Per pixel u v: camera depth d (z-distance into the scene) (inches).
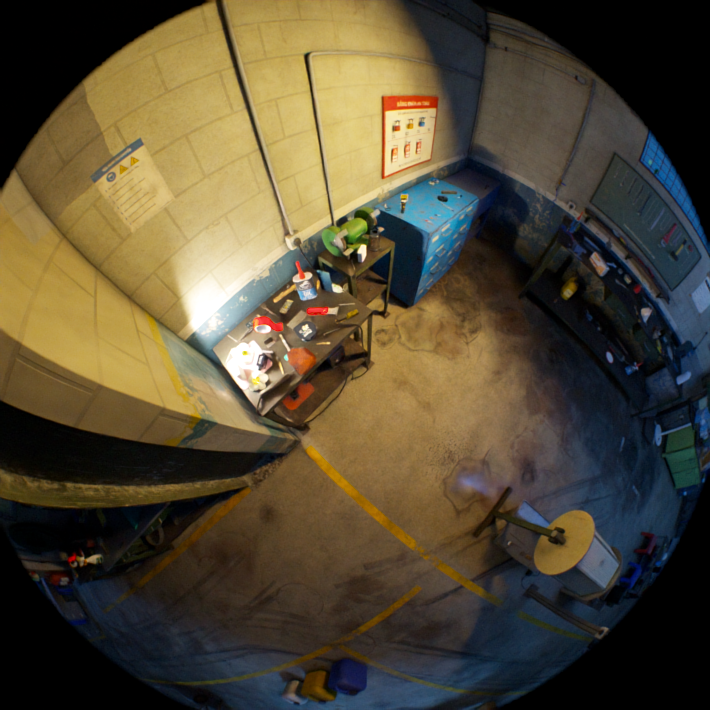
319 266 60.39
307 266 56.90
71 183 8.97
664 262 23.38
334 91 24.24
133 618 31.85
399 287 78.93
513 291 84.99
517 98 32.22
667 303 27.45
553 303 72.34
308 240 50.69
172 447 29.57
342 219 53.48
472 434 65.08
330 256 53.23
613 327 63.56
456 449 63.94
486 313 81.60
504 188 70.42
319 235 52.05
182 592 46.00
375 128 36.63
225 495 63.41
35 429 8.32
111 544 27.55
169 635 32.44
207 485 45.52
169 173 19.77
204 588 48.03
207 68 10.20
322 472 65.20
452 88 34.54
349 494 61.93
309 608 46.20
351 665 31.42
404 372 75.42
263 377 44.09
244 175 28.68
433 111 39.65
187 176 22.15
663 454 36.19
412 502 59.17
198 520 59.63
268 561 53.94
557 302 72.39
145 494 26.62
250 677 26.58
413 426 68.31
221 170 25.29
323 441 68.96
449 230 58.31
